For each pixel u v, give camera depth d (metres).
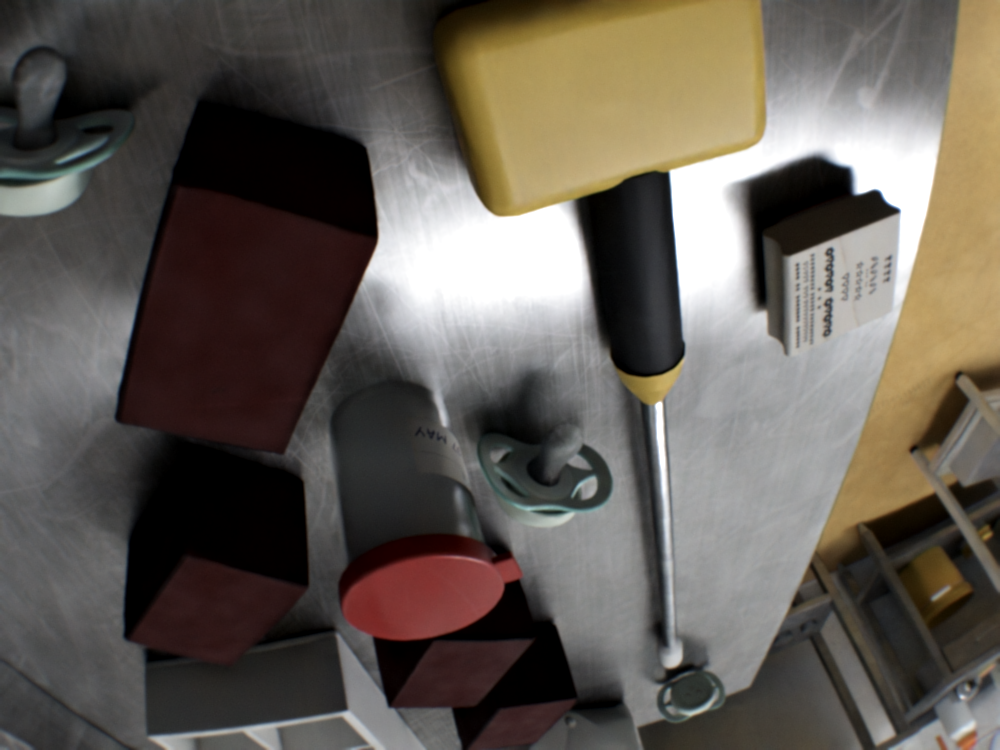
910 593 2.414
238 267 0.153
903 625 2.556
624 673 0.503
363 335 0.239
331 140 0.185
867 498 2.403
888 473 2.325
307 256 0.156
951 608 2.409
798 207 0.248
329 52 0.173
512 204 0.191
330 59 0.175
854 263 0.240
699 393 0.303
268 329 0.166
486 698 0.375
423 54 0.181
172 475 0.252
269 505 0.255
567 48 0.163
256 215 0.146
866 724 2.278
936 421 2.191
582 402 0.288
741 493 0.368
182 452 0.251
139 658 0.345
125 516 0.268
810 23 0.197
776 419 0.332
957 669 1.983
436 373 0.258
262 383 0.177
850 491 2.320
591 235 0.235
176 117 0.173
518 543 0.345
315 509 0.292
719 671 0.565
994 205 1.559
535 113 0.173
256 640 0.258
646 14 0.161
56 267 0.189
